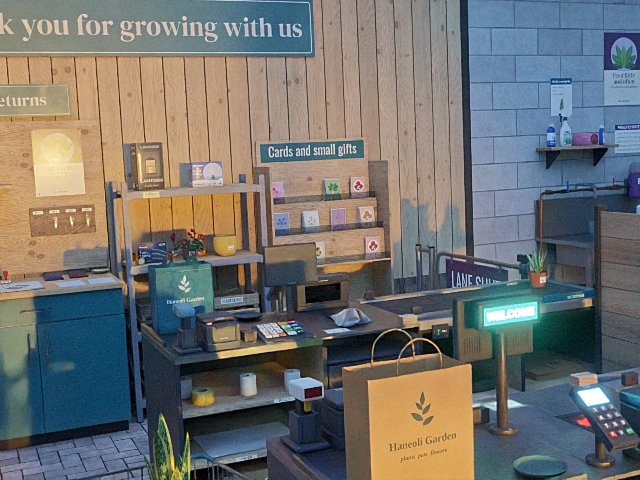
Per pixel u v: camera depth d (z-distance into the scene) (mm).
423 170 6476
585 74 6996
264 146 5939
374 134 6290
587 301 4169
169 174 5733
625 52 7131
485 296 2334
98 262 5559
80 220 5476
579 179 7059
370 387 1834
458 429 1931
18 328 4854
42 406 4942
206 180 5508
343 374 1950
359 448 1916
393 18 6272
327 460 2202
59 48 5363
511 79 6718
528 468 2067
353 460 1944
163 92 5657
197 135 5771
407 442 1879
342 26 6120
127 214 5201
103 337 5047
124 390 5122
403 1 6293
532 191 6884
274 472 2340
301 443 2285
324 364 3654
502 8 6632
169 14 5615
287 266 3780
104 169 5548
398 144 6378
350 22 6142
